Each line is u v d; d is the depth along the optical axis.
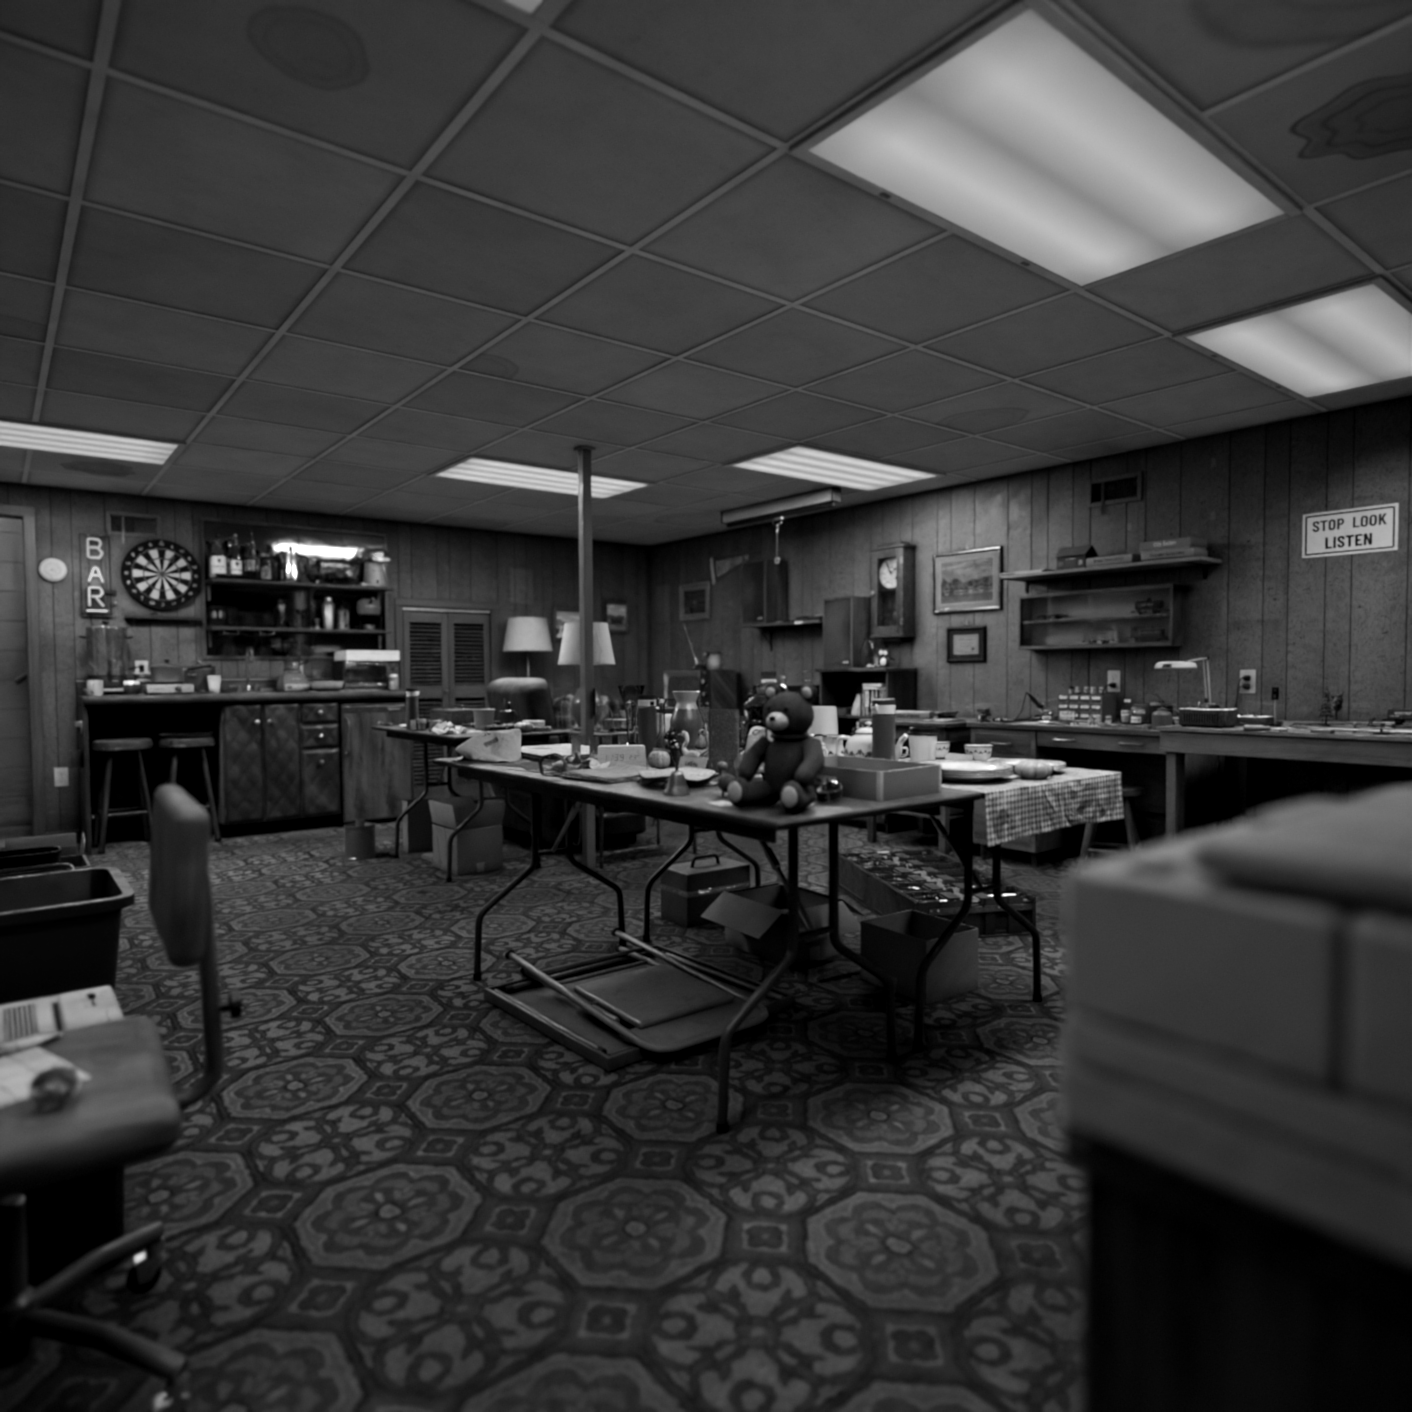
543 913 3.919
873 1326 1.438
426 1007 2.824
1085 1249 0.589
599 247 2.466
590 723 4.692
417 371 3.467
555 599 7.675
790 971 3.141
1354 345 3.220
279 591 6.320
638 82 1.777
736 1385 1.320
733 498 6.044
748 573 6.841
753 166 2.071
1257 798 4.344
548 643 7.200
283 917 3.880
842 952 2.273
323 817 6.143
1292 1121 0.474
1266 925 0.481
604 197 2.206
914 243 2.453
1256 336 3.127
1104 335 3.138
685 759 2.646
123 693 5.590
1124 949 0.542
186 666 5.862
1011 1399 1.292
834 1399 1.294
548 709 5.245
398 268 2.586
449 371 3.464
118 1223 1.595
